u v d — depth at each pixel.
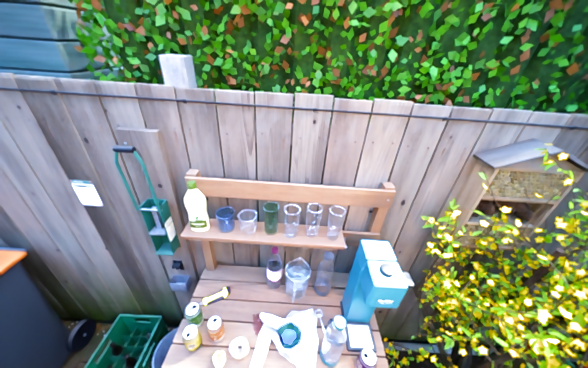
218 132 0.922
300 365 0.905
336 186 0.942
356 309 1.005
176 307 1.631
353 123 0.883
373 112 0.851
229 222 1.047
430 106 0.840
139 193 1.059
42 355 1.366
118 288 1.527
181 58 0.800
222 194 0.970
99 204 1.139
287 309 1.114
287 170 1.003
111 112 0.891
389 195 0.945
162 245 1.206
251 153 0.965
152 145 0.926
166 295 1.553
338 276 1.290
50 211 1.177
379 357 0.964
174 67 0.813
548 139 0.892
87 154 0.995
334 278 1.278
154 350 1.540
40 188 1.099
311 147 0.941
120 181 1.063
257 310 1.101
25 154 1.002
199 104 0.864
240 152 0.965
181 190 1.079
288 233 1.036
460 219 1.018
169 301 1.592
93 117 0.903
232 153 0.968
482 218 1.026
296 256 1.300
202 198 0.910
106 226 1.223
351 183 1.029
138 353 1.603
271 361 0.929
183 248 1.250
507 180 0.887
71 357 1.583
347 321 1.065
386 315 1.607
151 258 1.351
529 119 0.855
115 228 1.229
